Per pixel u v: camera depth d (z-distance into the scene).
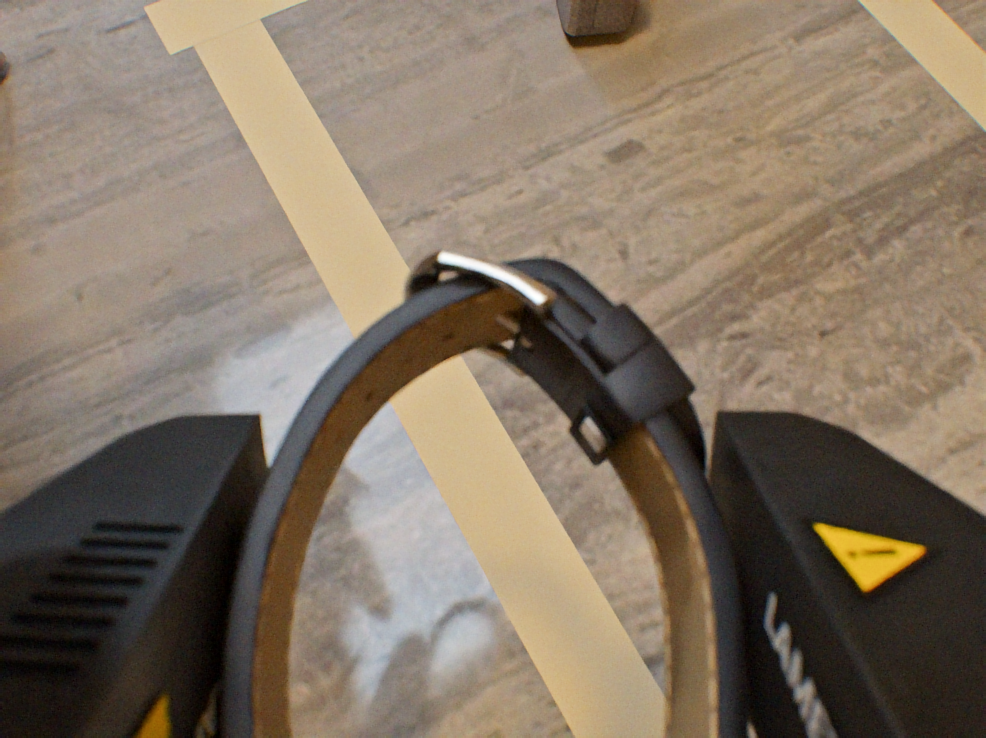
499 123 0.328
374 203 0.312
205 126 0.323
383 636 0.253
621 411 0.095
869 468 0.090
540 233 0.310
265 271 0.300
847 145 0.331
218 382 0.283
